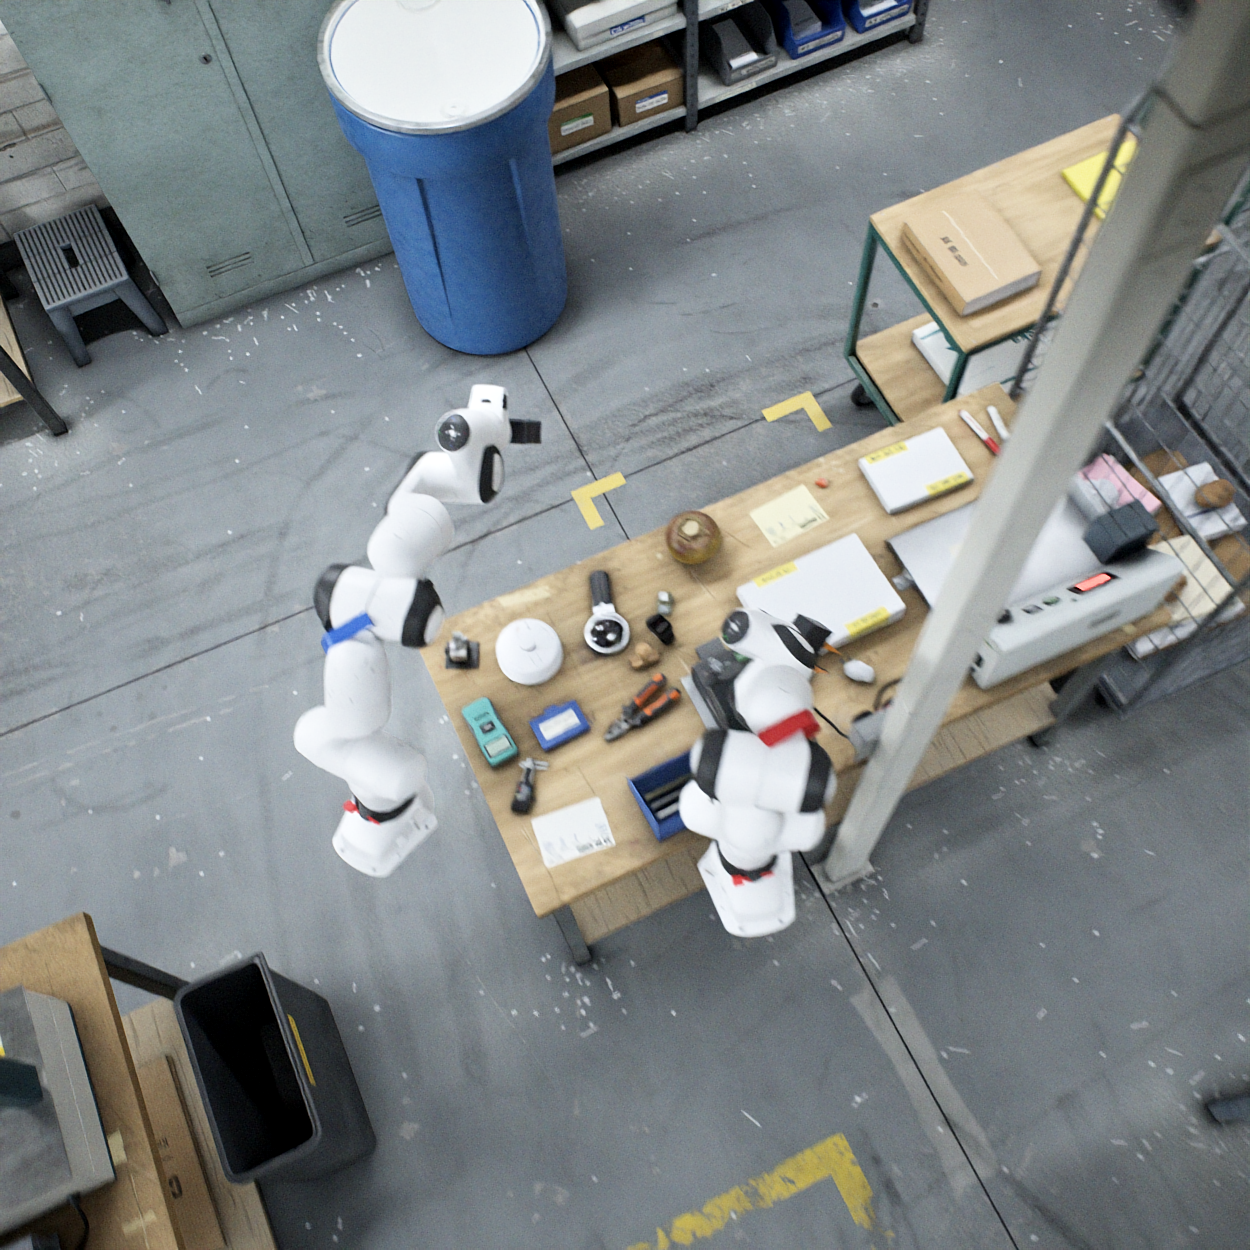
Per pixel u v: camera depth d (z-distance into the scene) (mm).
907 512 2853
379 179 3460
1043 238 3240
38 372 4136
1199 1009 3211
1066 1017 3213
